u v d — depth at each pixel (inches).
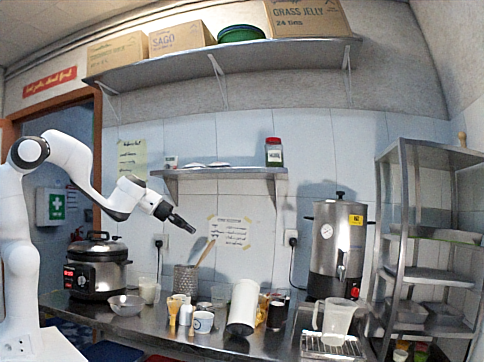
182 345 36.77
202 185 56.36
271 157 42.20
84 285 53.21
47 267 120.46
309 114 41.06
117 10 60.92
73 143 35.59
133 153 65.15
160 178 61.89
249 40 36.33
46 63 80.14
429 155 21.54
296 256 46.15
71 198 128.71
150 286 53.83
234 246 53.51
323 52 32.07
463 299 20.11
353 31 30.51
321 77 38.01
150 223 64.48
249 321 34.71
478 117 11.72
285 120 44.21
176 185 58.63
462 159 16.55
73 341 109.15
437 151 18.95
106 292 54.18
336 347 27.88
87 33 68.19
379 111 31.86
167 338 38.17
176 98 57.43
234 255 53.71
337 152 38.98
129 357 59.92
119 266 55.04
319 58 34.34
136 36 49.45
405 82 26.42
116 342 73.16
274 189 47.59
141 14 57.69
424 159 23.85
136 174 65.28
